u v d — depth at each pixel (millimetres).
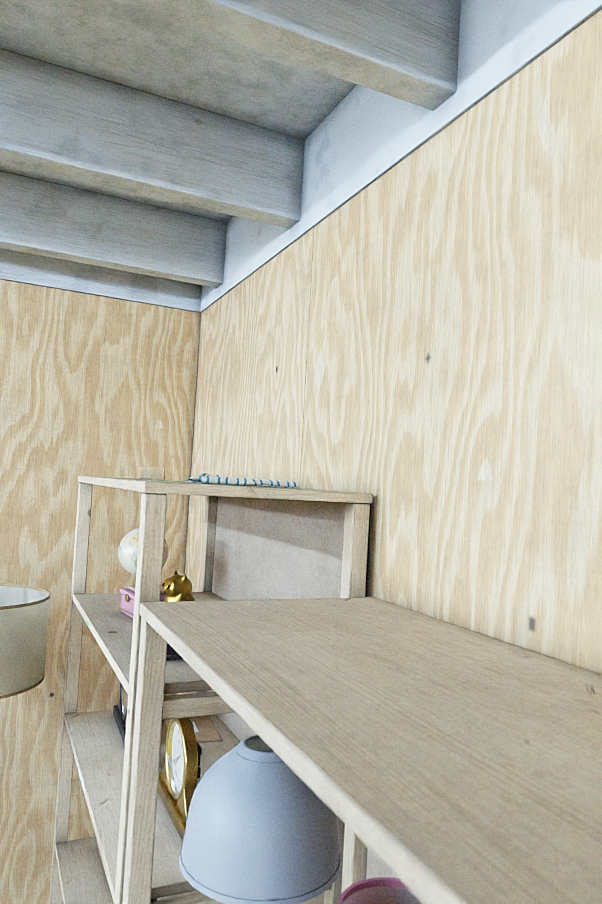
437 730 520
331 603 1061
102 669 2190
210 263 2096
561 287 824
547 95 869
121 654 1203
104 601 1696
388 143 1224
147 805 944
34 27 1240
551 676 698
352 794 403
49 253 1919
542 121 874
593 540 753
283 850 742
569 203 821
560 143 842
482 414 942
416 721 537
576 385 791
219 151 1495
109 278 2213
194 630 816
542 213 862
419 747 483
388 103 1234
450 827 370
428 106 1085
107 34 1248
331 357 1390
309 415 1469
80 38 1264
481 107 992
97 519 2191
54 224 1900
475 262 980
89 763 1471
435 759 463
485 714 564
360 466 1247
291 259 1626
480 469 938
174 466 2302
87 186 1914
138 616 1001
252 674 643
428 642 823
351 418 1292
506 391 900
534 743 504
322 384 1420
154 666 951
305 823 762
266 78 1356
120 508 2223
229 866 740
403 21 1002
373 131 1280
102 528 2197
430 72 1021
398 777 430
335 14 952
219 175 1494
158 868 1091
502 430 902
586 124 805
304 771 454
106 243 1961
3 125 1306
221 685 623
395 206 1198
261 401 1745
